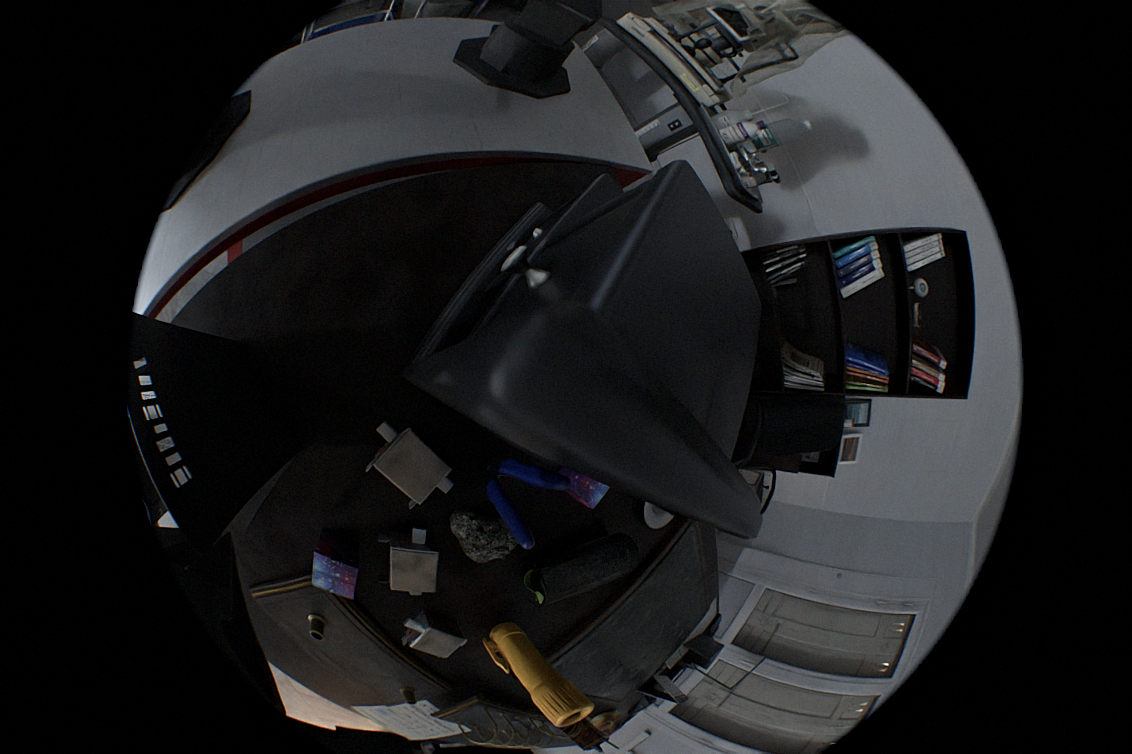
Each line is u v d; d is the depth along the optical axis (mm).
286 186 106
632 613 377
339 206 153
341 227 159
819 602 989
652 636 434
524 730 207
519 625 265
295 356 146
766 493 2185
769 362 1689
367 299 184
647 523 382
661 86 1094
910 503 867
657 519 397
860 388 1018
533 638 276
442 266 222
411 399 211
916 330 698
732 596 1495
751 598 1379
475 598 235
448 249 224
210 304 75
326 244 153
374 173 176
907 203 426
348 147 137
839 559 1174
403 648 169
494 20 697
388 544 189
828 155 695
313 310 154
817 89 414
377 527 185
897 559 711
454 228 225
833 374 1303
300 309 146
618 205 101
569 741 322
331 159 130
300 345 149
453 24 134
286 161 95
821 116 546
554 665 278
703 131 514
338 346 171
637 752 479
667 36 319
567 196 301
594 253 83
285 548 120
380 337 193
